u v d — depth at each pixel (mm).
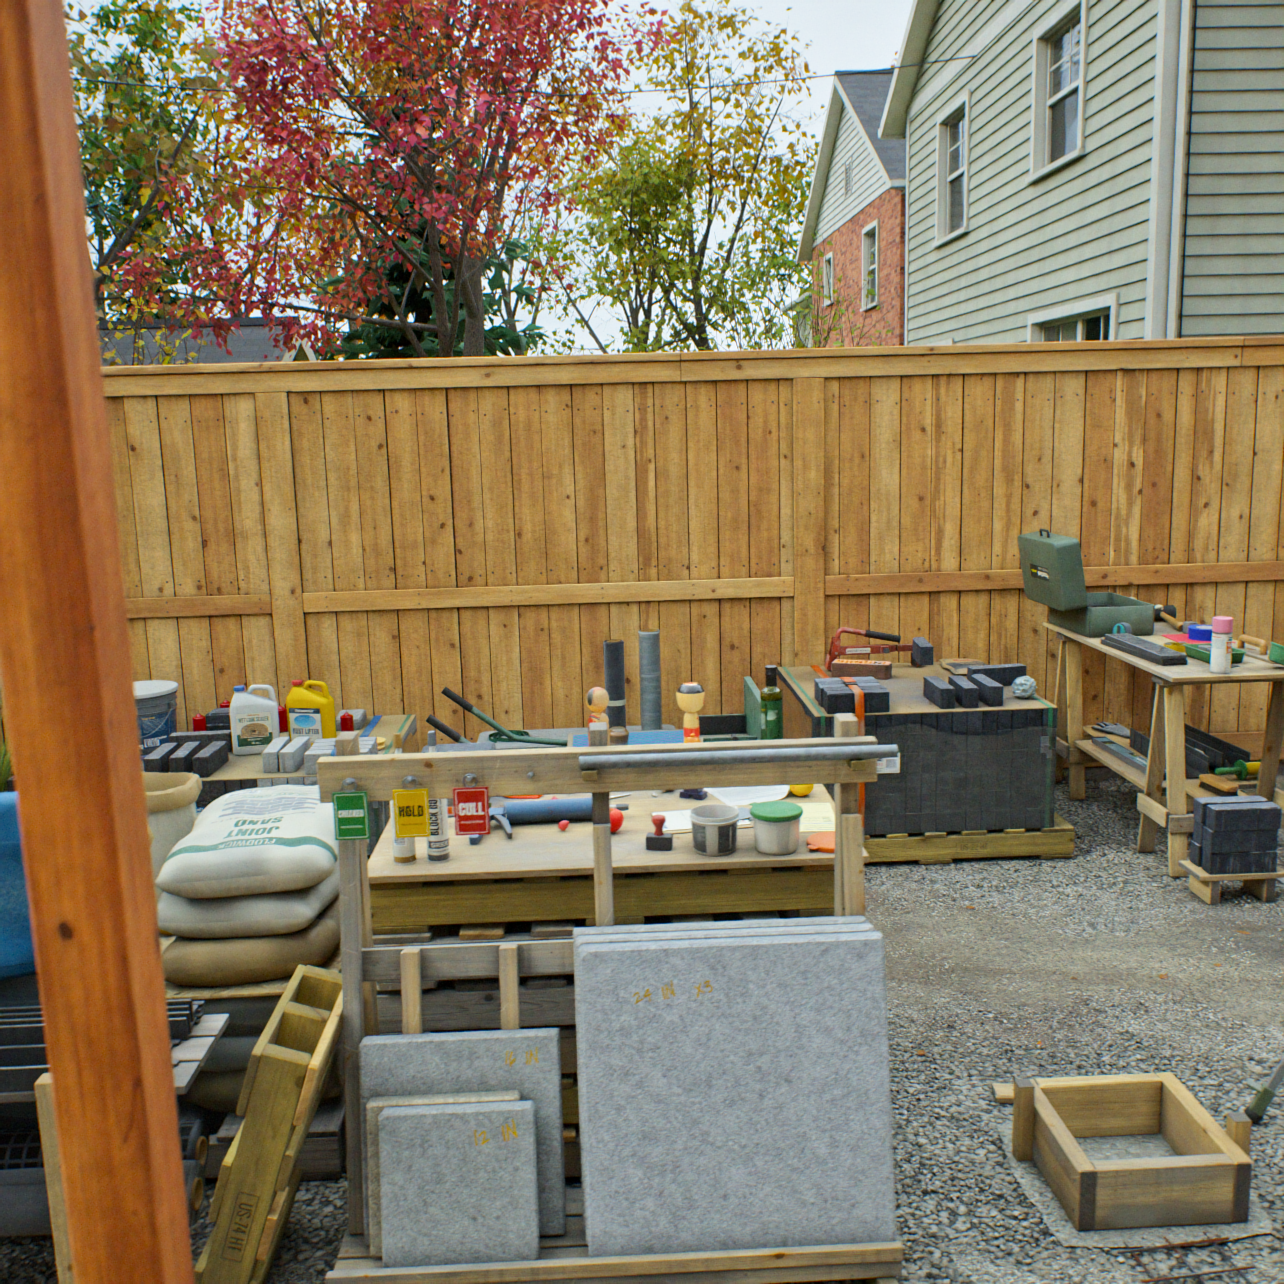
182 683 5694
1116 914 4298
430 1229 2373
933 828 4817
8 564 1111
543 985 2772
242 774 4722
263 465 5521
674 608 5730
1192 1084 3195
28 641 1124
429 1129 2381
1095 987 3753
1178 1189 2627
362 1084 2458
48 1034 1190
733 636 5764
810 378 5556
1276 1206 2708
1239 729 5948
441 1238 2373
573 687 5775
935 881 4649
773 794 3203
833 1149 2404
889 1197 2404
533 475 5596
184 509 5558
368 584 5651
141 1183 1221
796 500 5648
